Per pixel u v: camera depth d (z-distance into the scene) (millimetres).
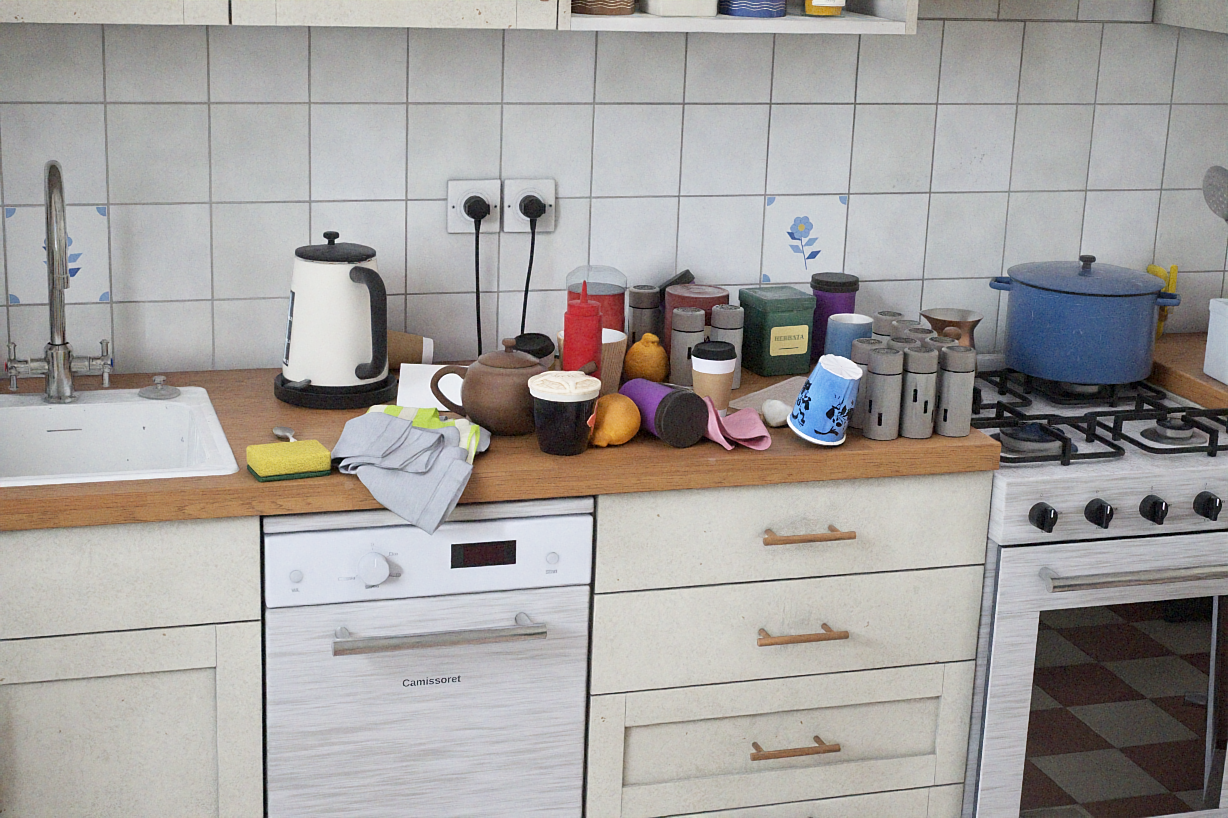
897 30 2875
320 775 2628
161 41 2871
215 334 3010
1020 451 2922
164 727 2553
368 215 3032
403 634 2555
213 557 2504
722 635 2759
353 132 2991
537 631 2601
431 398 2859
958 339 3004
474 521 2606
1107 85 3360
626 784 2785
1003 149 3332
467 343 3136
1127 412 3124
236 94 2923
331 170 2996
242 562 2517
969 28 3253
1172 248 3486
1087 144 3378
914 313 3365
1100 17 3321
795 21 2824
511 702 2685
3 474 2785
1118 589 2894
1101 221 3427
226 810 2602
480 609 2633
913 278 3346
